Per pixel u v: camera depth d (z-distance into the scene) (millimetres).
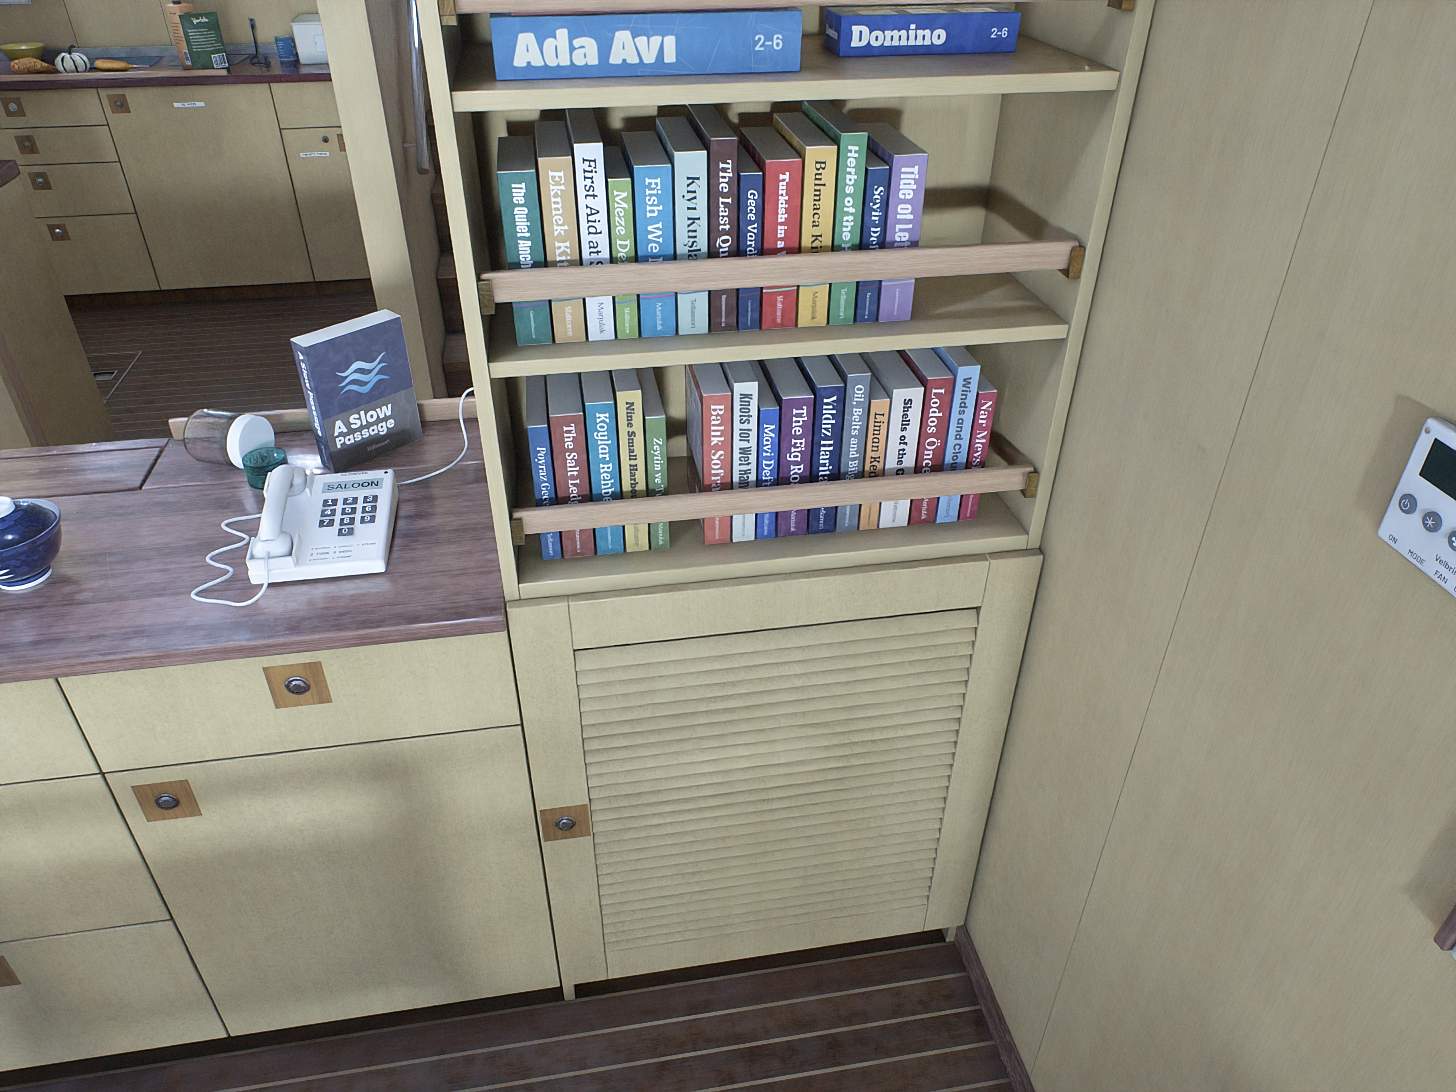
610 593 1276
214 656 1196
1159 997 1169
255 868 1422
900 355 1336
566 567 1285
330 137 4083
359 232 4303
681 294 1132
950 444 1303
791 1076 1641
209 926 1471
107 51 4209
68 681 1200
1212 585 998
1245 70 884
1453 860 744
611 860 1540
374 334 1471
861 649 1387
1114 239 1114
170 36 4227
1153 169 1030
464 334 3177
